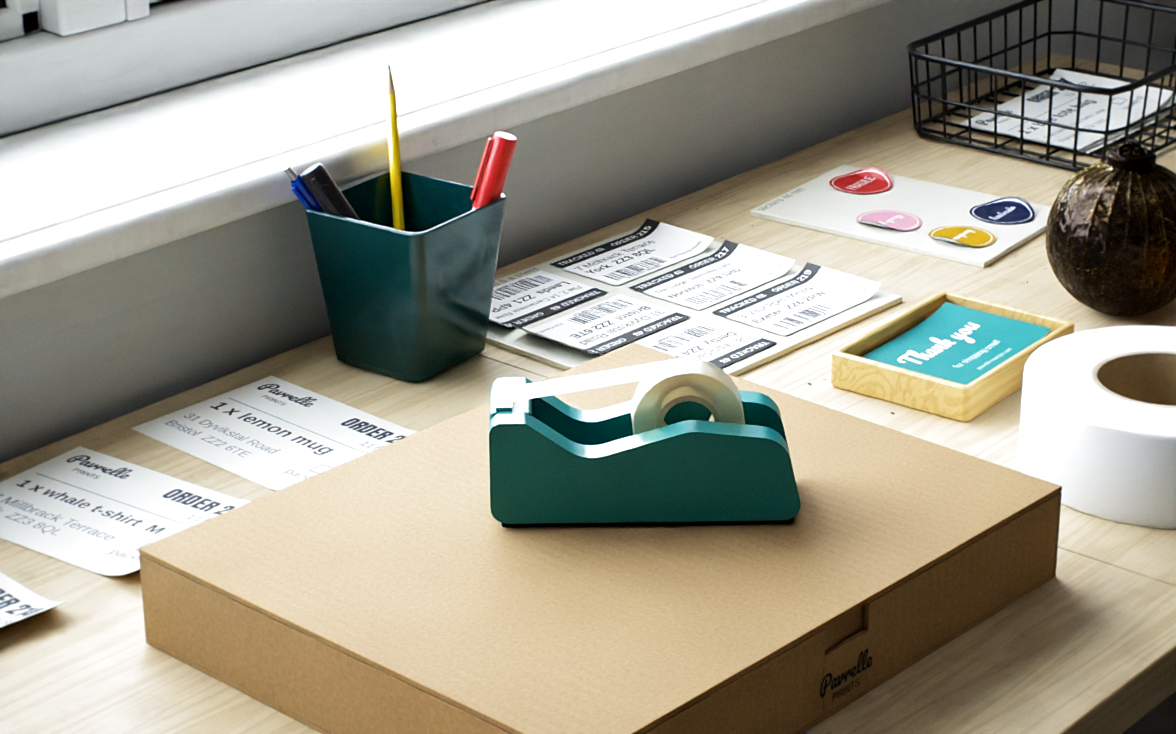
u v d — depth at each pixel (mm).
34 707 1156
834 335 1581
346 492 1250
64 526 1328
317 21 1744
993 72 1890
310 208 1493
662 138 1830
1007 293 1650
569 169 1756
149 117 1602
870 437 1313
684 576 1168
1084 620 1236
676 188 1857
